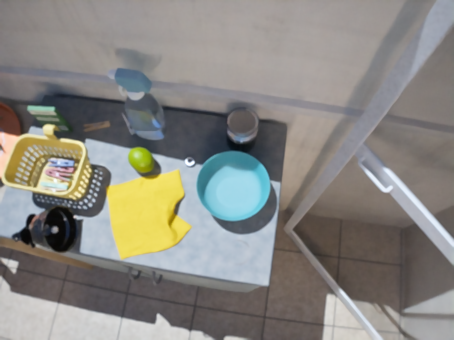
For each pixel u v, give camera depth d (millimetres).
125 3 619
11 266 1613
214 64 758
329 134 961
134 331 1518
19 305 1545
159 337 1511
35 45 772
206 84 835
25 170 831
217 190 845
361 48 636
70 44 754
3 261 1621
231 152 822
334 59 679
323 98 811
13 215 820
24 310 1537
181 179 861
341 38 622
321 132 958
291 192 1465
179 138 903
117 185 852
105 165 873
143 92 739
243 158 833
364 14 559
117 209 829
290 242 1681
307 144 1039
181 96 862
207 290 1593
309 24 604
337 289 1508
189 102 921
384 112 612
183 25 656
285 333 1523
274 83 789
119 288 1589
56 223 803
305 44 654
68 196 787
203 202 795
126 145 895
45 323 1518
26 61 839
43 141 807
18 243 1008
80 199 839
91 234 806
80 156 848
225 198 838
